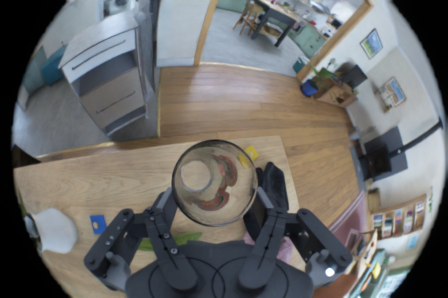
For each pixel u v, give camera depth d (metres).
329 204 1.491
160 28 0.918
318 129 1.895
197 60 1.470
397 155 1.436
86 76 0.469
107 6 1.309
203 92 1.430
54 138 0.642
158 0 0.892
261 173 0.442
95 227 0.206
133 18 0.395
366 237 1.638
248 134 1.421
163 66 1.393
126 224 0.063
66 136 0.740
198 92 1.410
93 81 0.484
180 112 1.270
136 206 0.298
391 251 0.896
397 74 1.024
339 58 1.602
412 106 0.853
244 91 1.623
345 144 2.129
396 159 1.464
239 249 0.059
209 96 1.435
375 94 1.832
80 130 0.839
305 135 1.725
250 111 1.537
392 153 1.447
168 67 1.412
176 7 0.753
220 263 0.050
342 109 2.660
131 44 0.455
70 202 0.202
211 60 1.665
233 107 1.481
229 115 1.428
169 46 1.171
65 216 0.154
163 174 0.353
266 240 0.059
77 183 0.237
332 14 1.903
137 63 0.586
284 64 2.290
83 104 0.483
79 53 0.238
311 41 2.664
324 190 1.532
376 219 1.704
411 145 0.934
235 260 0.052
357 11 0.601
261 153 0.473
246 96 1.602
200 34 1.129
